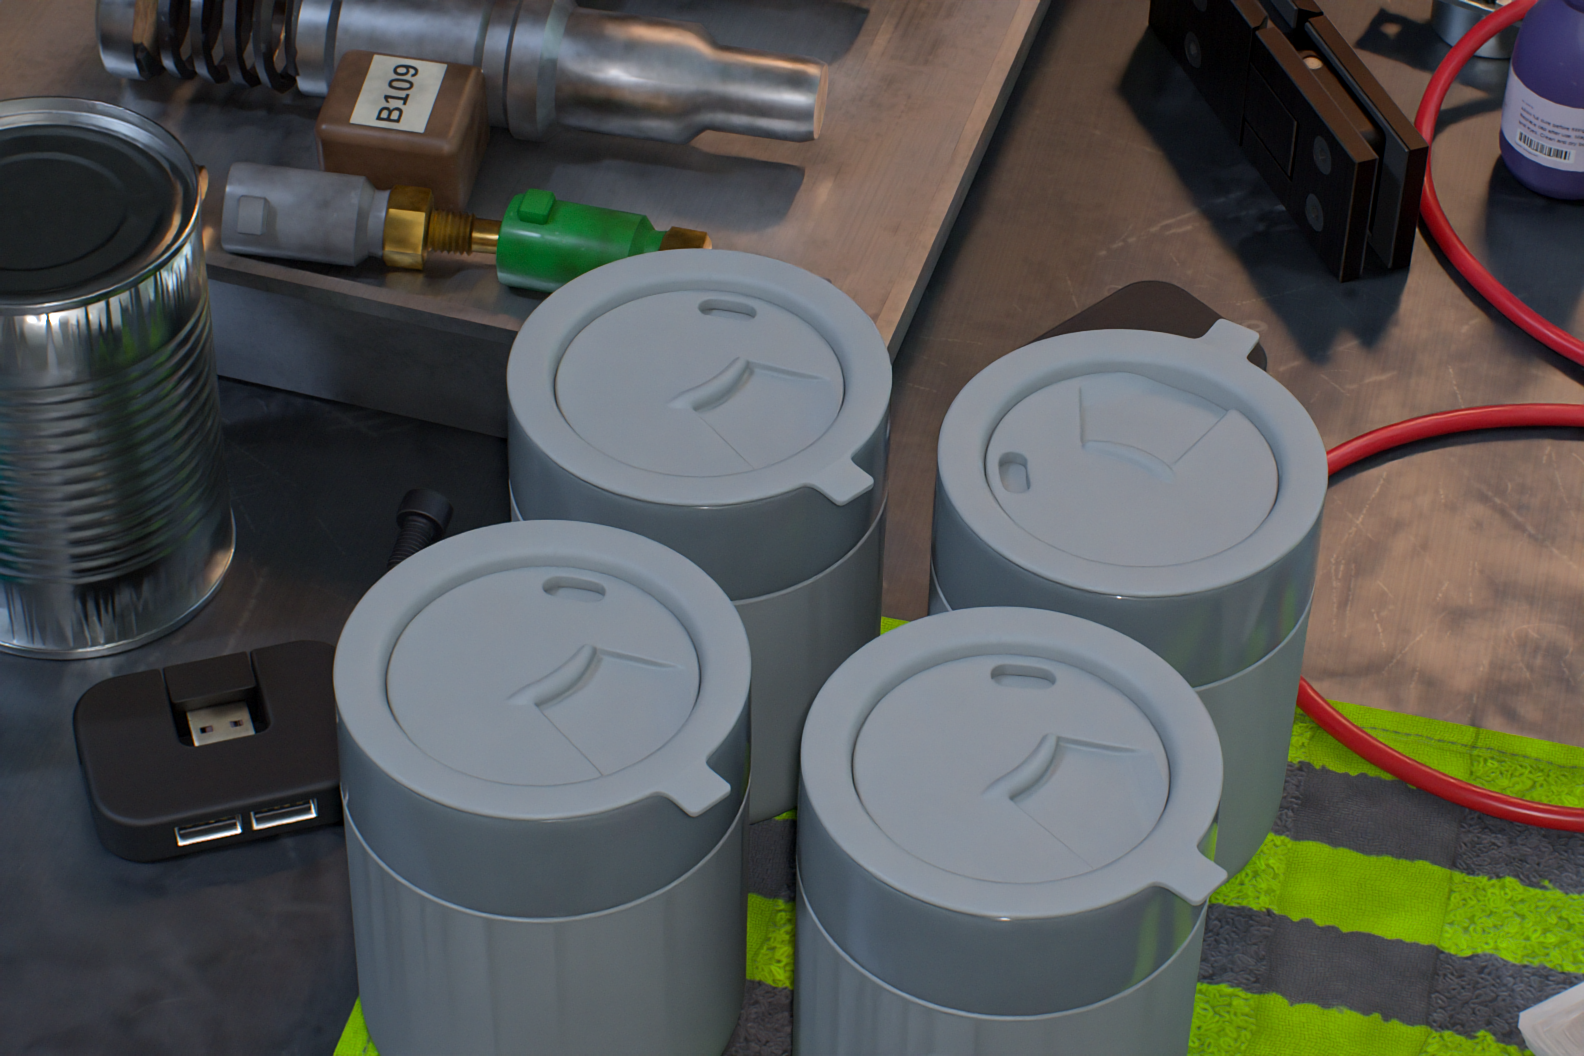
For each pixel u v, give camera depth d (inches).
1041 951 31.03
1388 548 40.52
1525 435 41.85
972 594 34.27
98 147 37.60
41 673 38.51
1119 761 32.26
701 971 33.48
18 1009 35.53
